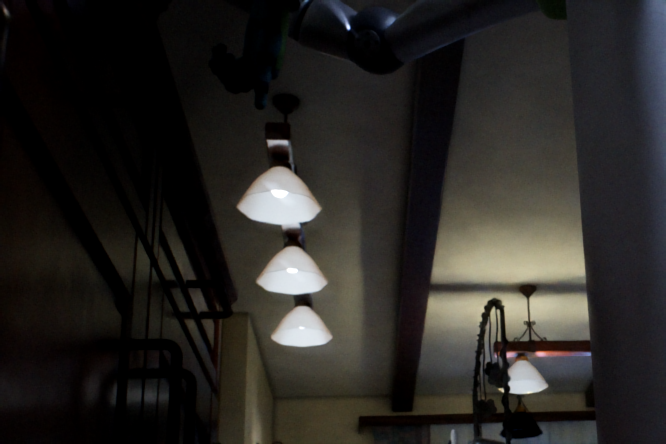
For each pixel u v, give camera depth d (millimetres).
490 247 6230
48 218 740
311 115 4720
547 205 5763
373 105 4683
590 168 1085
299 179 4200
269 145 4158
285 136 4128
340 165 5167
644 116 1067
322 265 6285
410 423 8666
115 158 927
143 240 1054
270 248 6003
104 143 888
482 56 4396
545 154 5224
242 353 6820
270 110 4655
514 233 6072
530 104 4777
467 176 5377
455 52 4101
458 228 5949
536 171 5384
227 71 1422
